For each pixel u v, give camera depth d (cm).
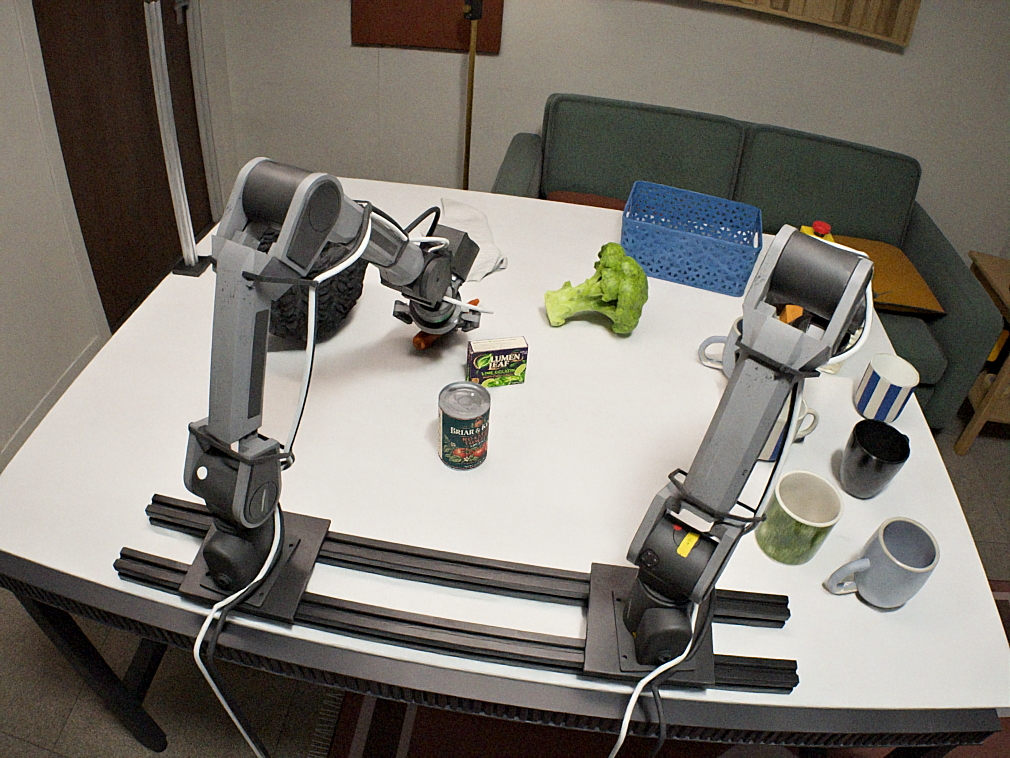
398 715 137.6
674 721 66.3
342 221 63.8
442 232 89.7
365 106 276.4
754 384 54.0
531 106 269.7
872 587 75.2
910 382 102.9
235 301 55.9
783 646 73.4
